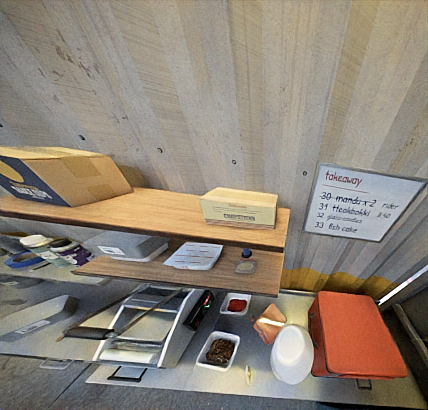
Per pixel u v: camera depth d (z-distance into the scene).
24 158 0.273
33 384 0.962
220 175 0.496
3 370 0.993
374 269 0.776
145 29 0.296
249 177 0.480
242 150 0.419
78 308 0.768
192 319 0.643
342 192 0.470
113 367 0.589
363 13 0.266
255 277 0.550
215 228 0.353
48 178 0.302
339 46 0.283
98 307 0.786
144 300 0.565
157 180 0.534
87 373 1.035
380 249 0.670
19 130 0.420
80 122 0.394
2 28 0.292
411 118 0.350
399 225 0.572
